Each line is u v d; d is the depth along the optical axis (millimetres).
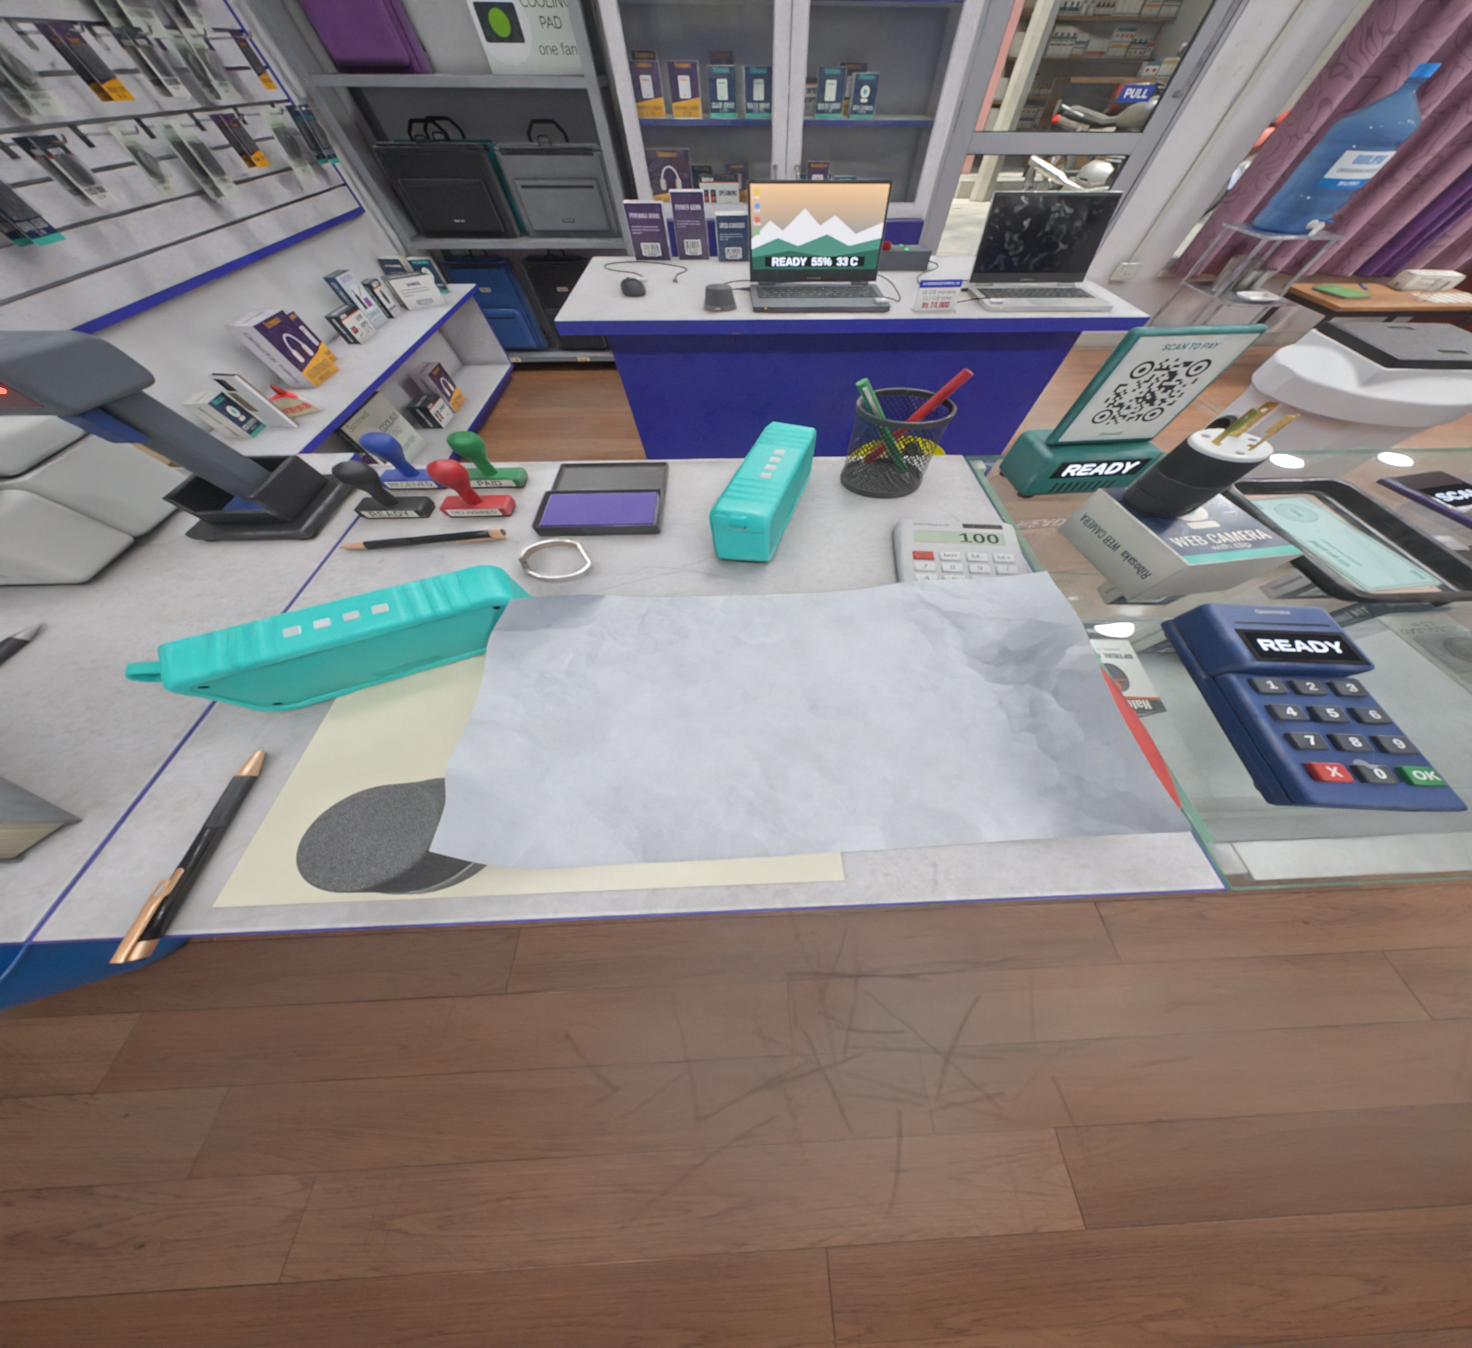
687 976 880
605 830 251
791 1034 829
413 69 1561
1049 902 961
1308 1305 652
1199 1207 707
